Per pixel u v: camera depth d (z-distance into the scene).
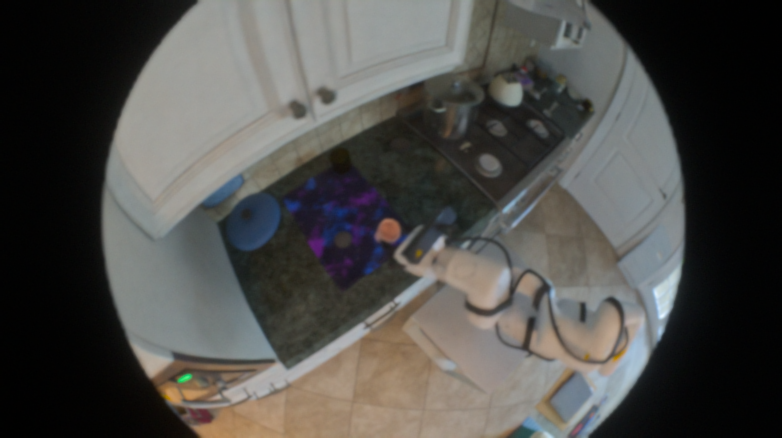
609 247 1.792
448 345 0.755
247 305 0.727
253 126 0.397
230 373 0.425
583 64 1.182
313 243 0.848
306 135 0.907
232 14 0.200
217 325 0.459
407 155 1.032
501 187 0.975
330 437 1.153
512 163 1.038
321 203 0.922
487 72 1.318
